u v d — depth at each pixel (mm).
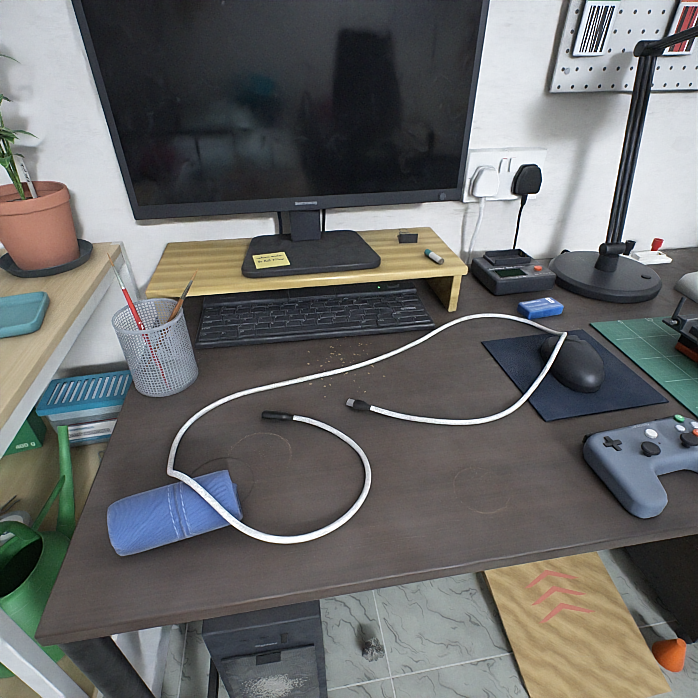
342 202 661
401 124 613
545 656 933
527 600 1005
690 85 756
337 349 634
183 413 525
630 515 409
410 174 655
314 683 797
